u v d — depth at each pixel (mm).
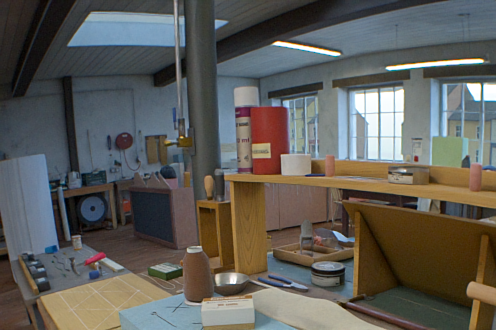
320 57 6597
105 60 5564
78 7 3210
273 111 902
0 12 2788
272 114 904
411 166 729
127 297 1050
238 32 4885
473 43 4756
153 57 5863
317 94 7786
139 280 1185
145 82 7128
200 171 1392
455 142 5385
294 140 8783
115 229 7196
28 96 5870
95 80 6531
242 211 1134
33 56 3801
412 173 669
